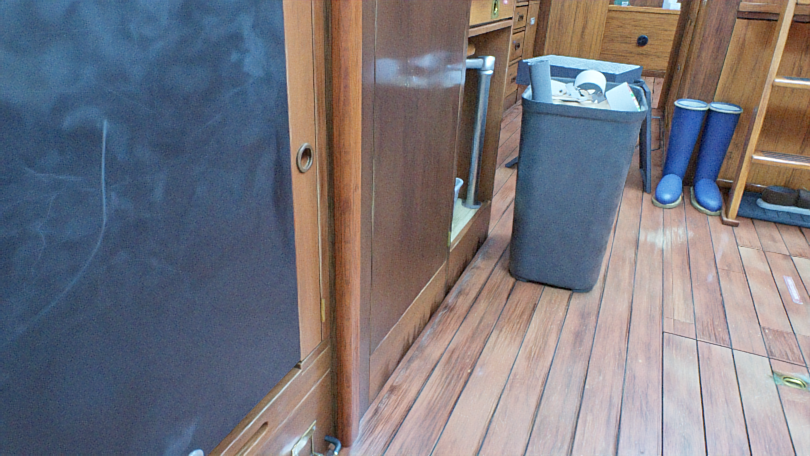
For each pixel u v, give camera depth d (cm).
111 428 48.5
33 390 40.8
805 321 139.3
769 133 210.3
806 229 192.9
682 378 117.1
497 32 149.6
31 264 38.6
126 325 47.7
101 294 44.6
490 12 126.2
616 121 123.5
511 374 115.8
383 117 84.2
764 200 209.0
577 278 144.4
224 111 53.5
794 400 112.3
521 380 114.2
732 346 128.2
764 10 195.8
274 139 62.0
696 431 103.3
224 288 59.2
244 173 58.3
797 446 101.0
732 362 122.8
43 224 38.8
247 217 60.4
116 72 41.7
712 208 199.5
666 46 479.0
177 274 52.2
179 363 55.0
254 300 64.9
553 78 159.7
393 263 101.3
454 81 112.3
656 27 476.5
